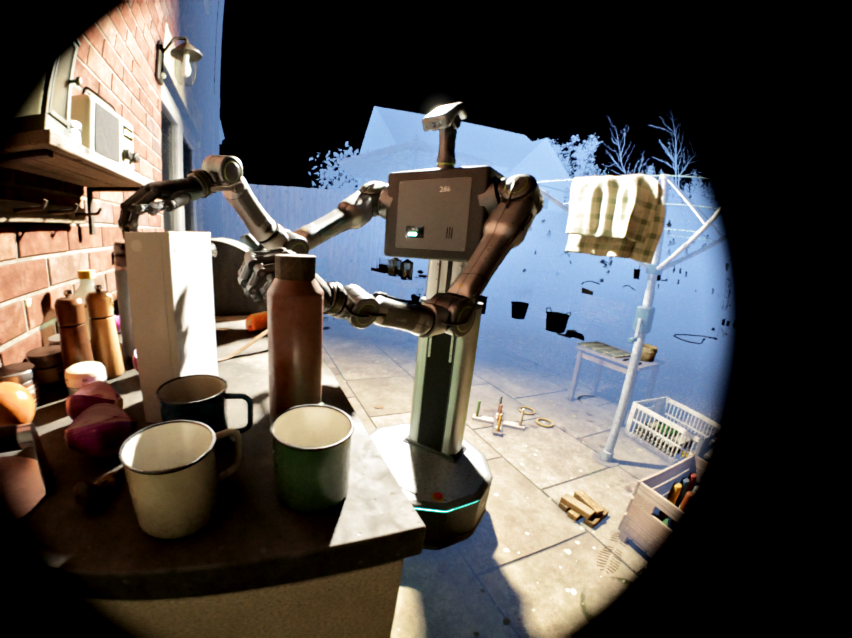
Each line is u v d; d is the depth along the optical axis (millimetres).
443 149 1085
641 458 1780
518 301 5503
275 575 285
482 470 1353
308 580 299
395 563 322
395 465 1380
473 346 1322
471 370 1360
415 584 1107
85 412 391
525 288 6074
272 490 363
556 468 1742
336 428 388
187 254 471
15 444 297
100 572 241
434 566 1180
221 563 269
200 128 3047
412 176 1112
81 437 356
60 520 285
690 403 2451
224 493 353
